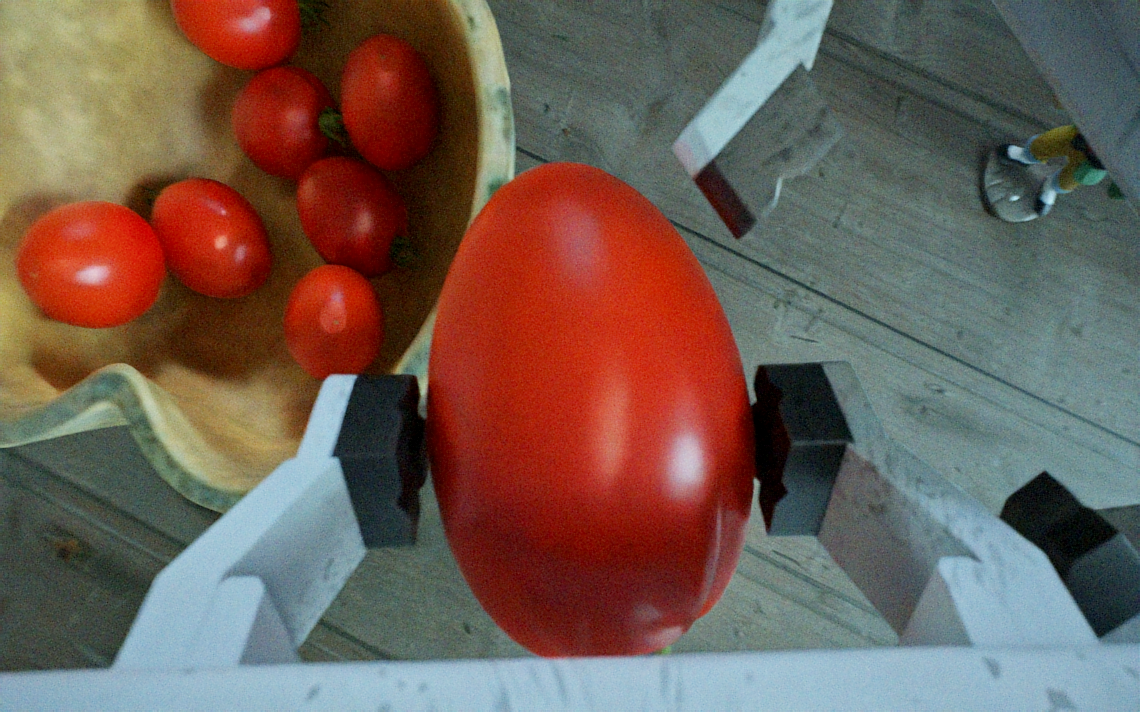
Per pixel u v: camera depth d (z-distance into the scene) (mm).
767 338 413
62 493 423
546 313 84
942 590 70
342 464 87
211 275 359
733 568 96
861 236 416
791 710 53
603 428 80
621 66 430
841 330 412
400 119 332
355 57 325
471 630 406
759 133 79
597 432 80
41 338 326
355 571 412
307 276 340
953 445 404
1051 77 89
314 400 387
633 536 81
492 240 93
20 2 308
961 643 67
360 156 417
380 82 320
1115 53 86
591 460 80
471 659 405
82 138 352
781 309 414
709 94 427
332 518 88
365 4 379
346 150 418
